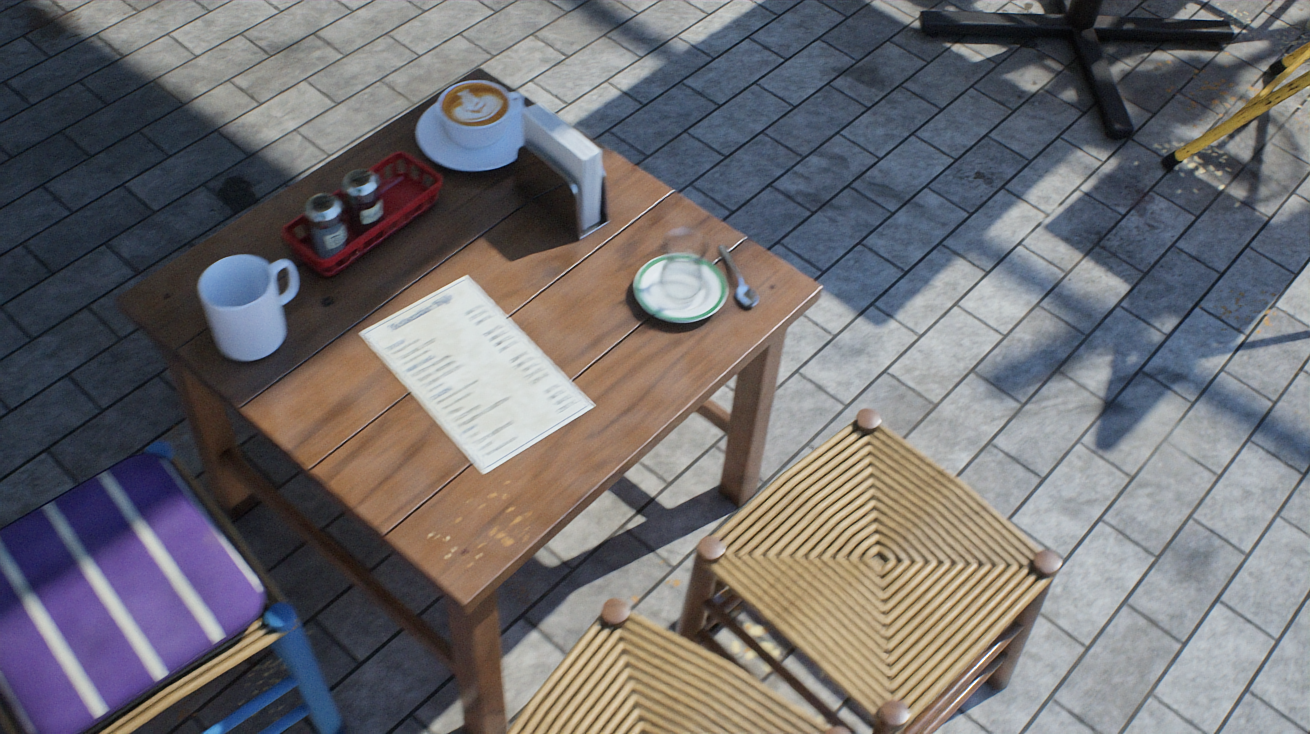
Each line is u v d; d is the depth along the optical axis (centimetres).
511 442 148.3
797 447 205.0
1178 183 247.9
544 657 180.8
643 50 263.1
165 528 150.9
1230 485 204.9
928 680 148.8
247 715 154.7
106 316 213.6
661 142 246.4
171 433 200.1
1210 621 189.7
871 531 161.1
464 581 137.3
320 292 160.6
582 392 153.3
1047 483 203.3
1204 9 283.8
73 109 244.1
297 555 188.4
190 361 153.0
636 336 159.0
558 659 180.7
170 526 151.2
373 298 160.4
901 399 212.0
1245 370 219.9
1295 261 236.8
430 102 183.2
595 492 145.8
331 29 262.2
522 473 146.0
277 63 255.0
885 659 150.5
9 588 145.0
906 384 213.9
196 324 156.4
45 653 140.6
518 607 185.3
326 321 157.8
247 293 154.9
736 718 144.6
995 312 224.7
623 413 151.8
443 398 151.5
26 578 146.5
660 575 189.7
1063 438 208.9
